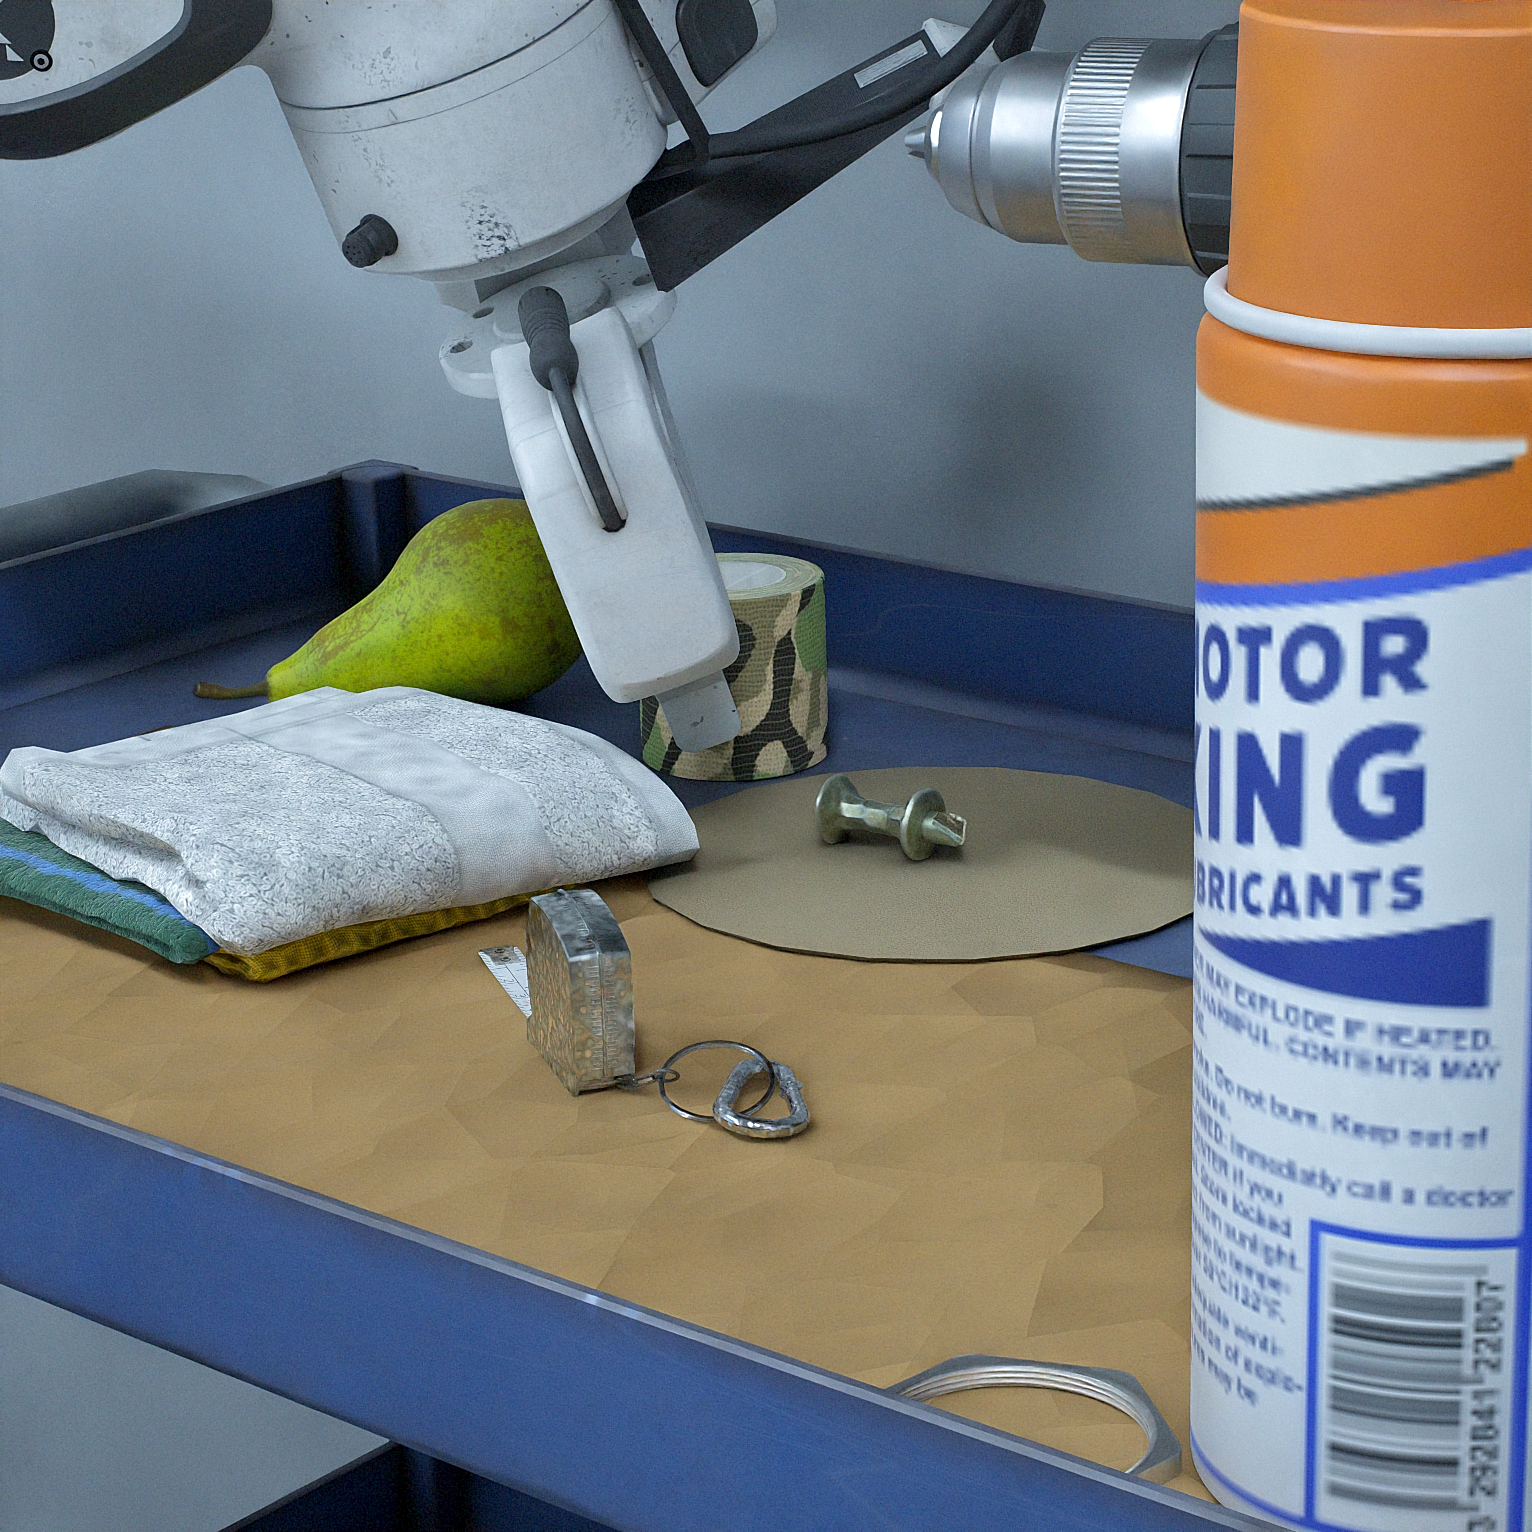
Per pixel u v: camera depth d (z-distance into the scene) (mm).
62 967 909
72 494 1200
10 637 1121
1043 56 772
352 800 913
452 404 1261
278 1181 688
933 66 948
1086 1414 679
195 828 882
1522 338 559
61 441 1396
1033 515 1119
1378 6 577
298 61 927
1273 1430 626
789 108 986
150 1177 708
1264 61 574
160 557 1160
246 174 1297
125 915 899
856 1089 824
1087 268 1084
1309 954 597
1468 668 573
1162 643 1040
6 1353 1565
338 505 1214
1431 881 584
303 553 1206
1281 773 592
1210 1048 624
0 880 931
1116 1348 704
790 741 1033
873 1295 728
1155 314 1073
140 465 1370
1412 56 554
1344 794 585
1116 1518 576
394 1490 1315
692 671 937
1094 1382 683
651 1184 780
